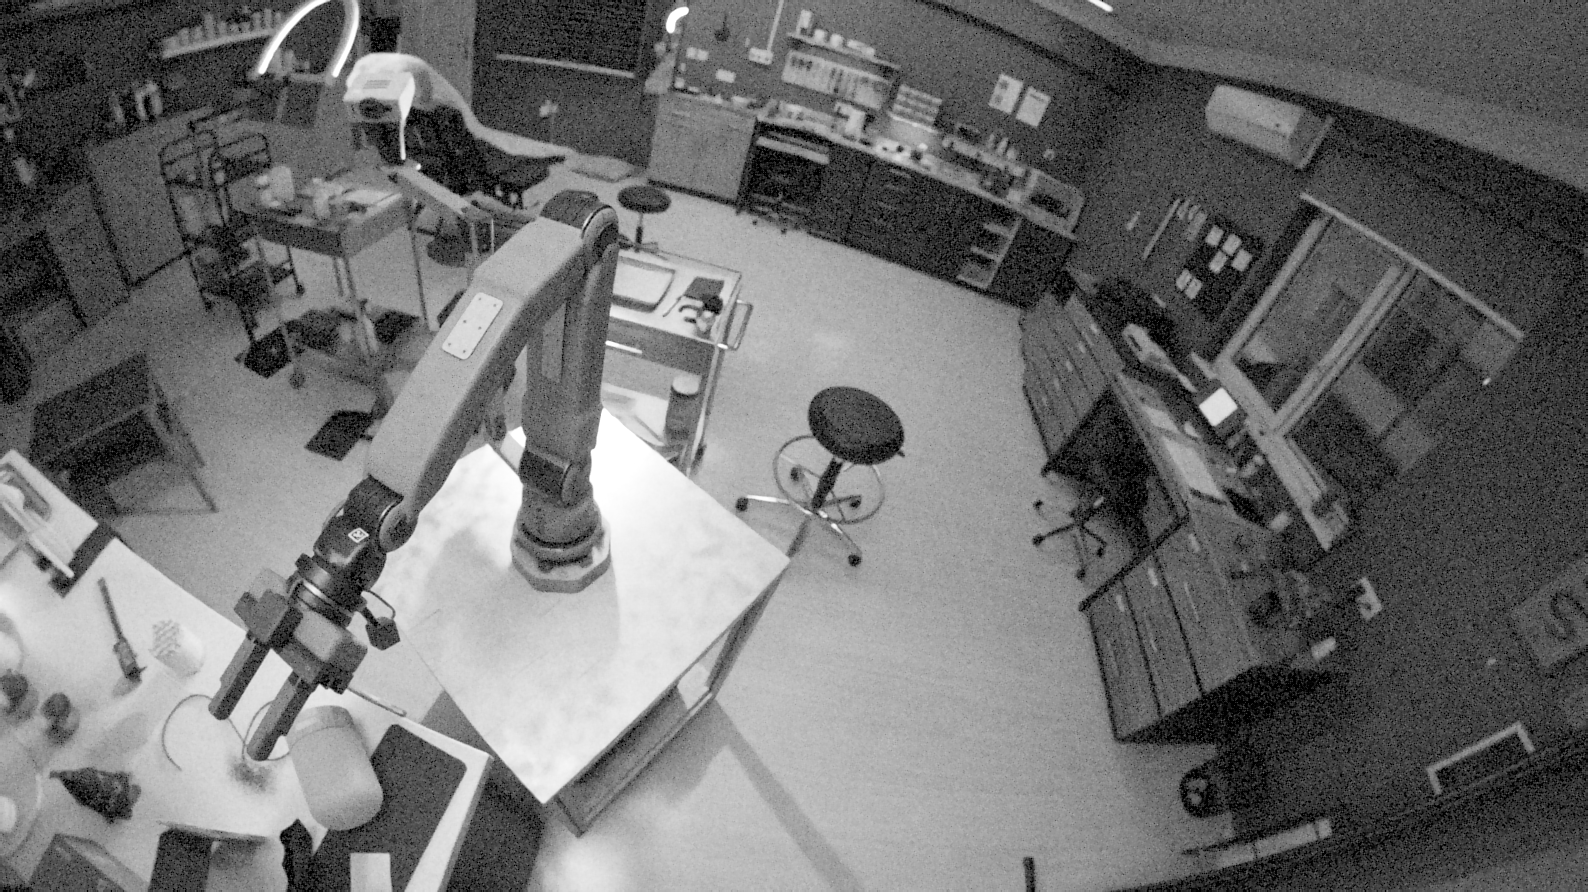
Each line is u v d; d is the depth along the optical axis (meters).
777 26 3.769
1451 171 0.961
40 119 1.080
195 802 0.344
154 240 1.960
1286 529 1.677
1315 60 1.492
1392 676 1.000
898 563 2.095
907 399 2.981
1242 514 1.689
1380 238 1.321
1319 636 1.272
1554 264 0.599
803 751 1.455
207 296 2.092
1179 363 2.603
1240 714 1.417
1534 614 0.578
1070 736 1.649
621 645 0.765
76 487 0.880
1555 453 0.601
